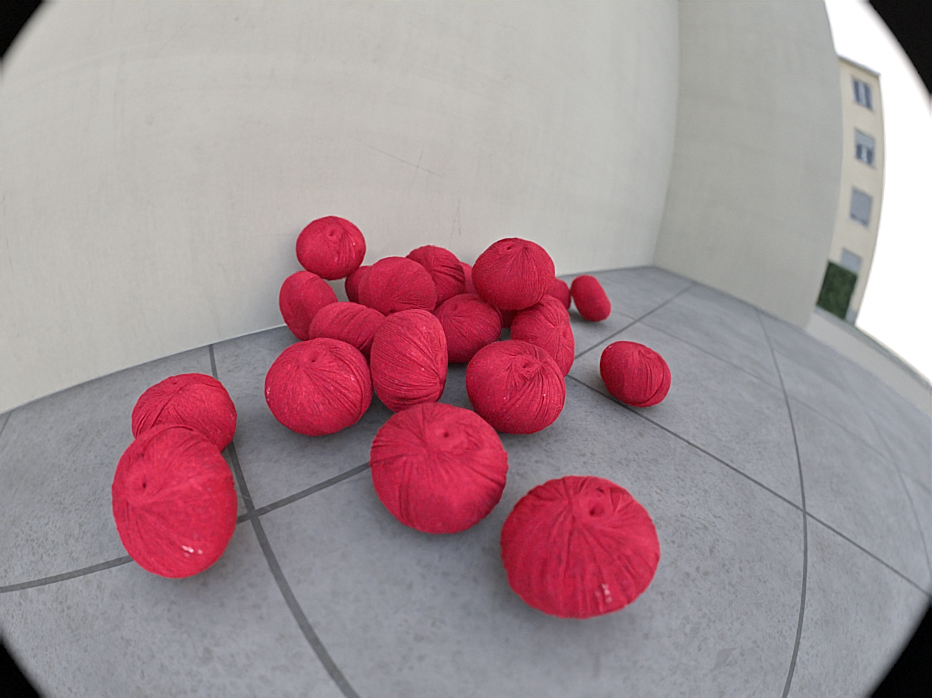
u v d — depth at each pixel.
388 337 0.276
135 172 0.231
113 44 0.109
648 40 0.851
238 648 0.105
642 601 0.157
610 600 0.119
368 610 0.151
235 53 0.242
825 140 0.681
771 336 0.825
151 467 0.125
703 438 0.320
